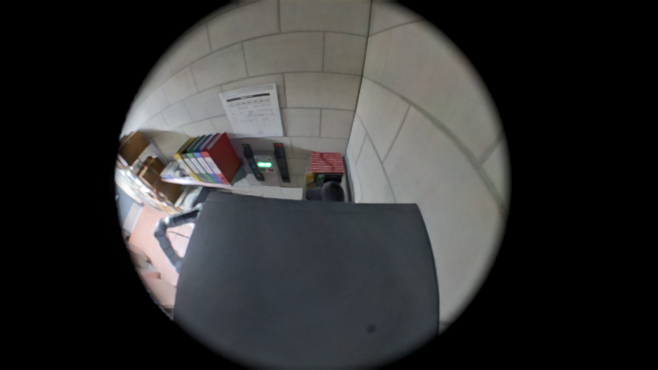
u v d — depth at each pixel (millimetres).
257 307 104
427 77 135
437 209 147
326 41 364
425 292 102
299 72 491
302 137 807
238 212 185
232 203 196
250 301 108
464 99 80
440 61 92
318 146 859
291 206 196
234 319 88
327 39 356
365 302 110
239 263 137
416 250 144
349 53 399
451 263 97
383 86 311
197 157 627
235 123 706
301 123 725
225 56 379
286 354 66
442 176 141
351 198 629
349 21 275
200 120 670
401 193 254
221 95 541
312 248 156
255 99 589
